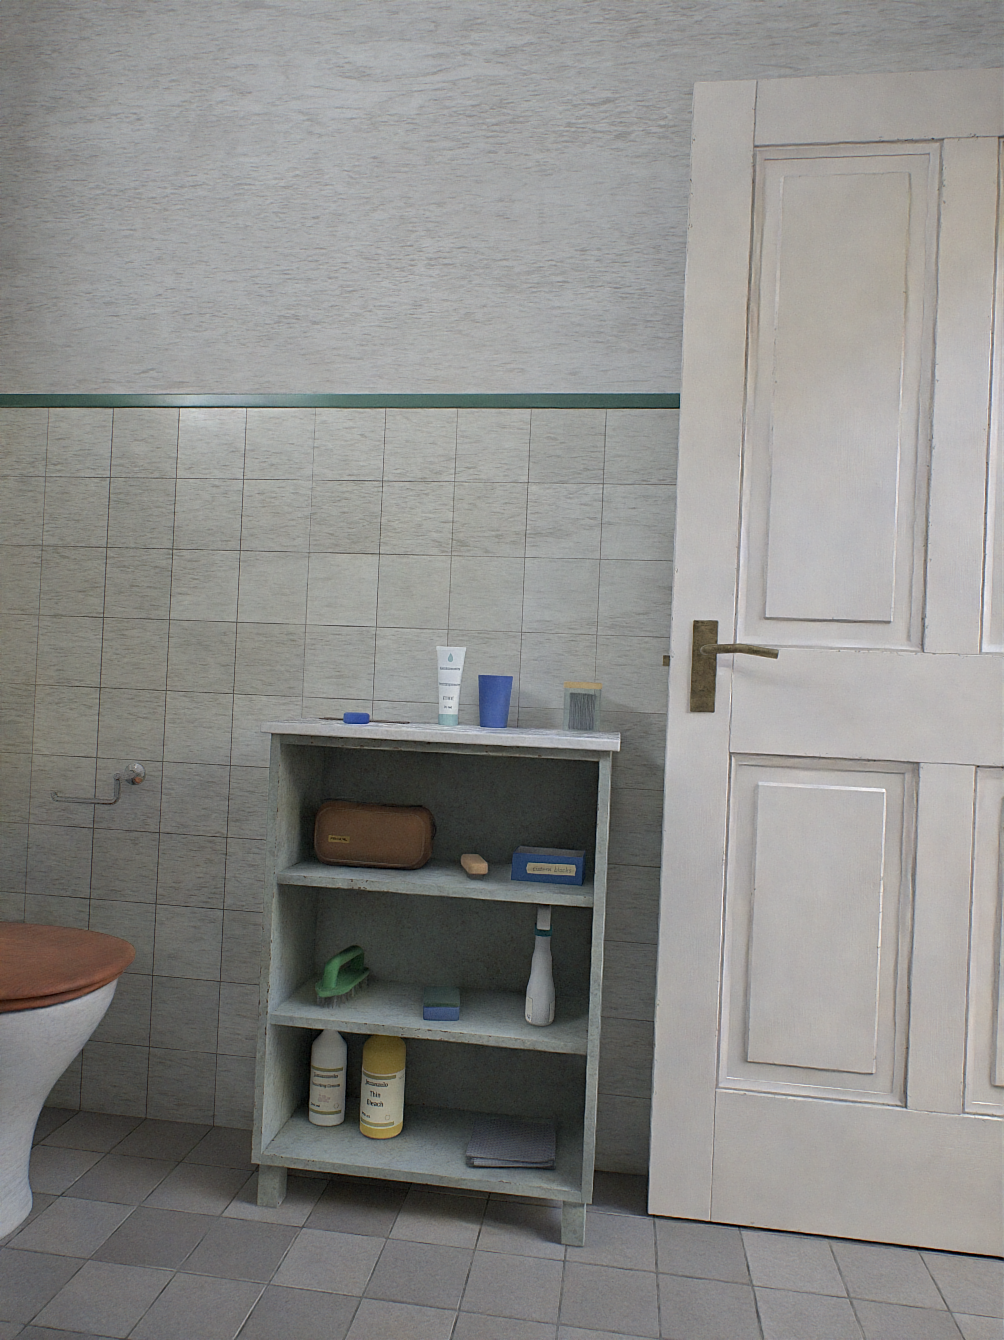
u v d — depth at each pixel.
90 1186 1.646
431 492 1.842
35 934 1.635
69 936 1.633
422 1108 1.793
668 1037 1.621
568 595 1.801
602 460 1.796
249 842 1.883
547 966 1.627
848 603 1.597
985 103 1.573
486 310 1.841
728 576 1.619
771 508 1.618
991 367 1.569
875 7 1.746
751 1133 1.599
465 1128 1.720
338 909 1.837
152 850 1.912
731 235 1.628
